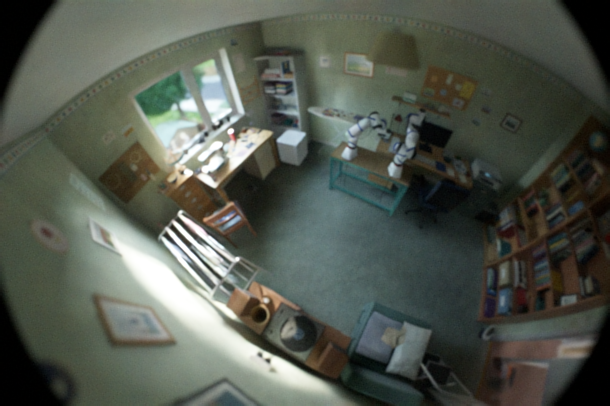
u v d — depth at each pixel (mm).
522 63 835
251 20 1734
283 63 2326
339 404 656
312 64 2382
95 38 184
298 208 2673
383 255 2137
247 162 2894
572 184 688
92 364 143
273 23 2024
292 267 2142
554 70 499
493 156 1820
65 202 490
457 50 1249
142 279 750
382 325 1274
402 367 996
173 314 705
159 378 279
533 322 749
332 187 2873
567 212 682
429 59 1526
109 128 1111
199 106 2140
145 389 208
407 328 1210
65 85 307
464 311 1523
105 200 1145
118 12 152
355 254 2184
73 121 743
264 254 2266
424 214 2436
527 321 813
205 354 576
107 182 1254
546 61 433
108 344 235
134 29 316
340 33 1812
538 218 1178
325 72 2400
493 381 812
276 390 592
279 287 1996
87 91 758
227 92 2466
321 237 2366
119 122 1188
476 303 1538
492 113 1473
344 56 2050
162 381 277
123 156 1351
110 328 281
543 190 1077
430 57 1500
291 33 2076
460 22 711
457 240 2112
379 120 1674
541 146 1196
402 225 2366
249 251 2300
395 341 1148
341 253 2209
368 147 3118
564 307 420
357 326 1533
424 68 1645
